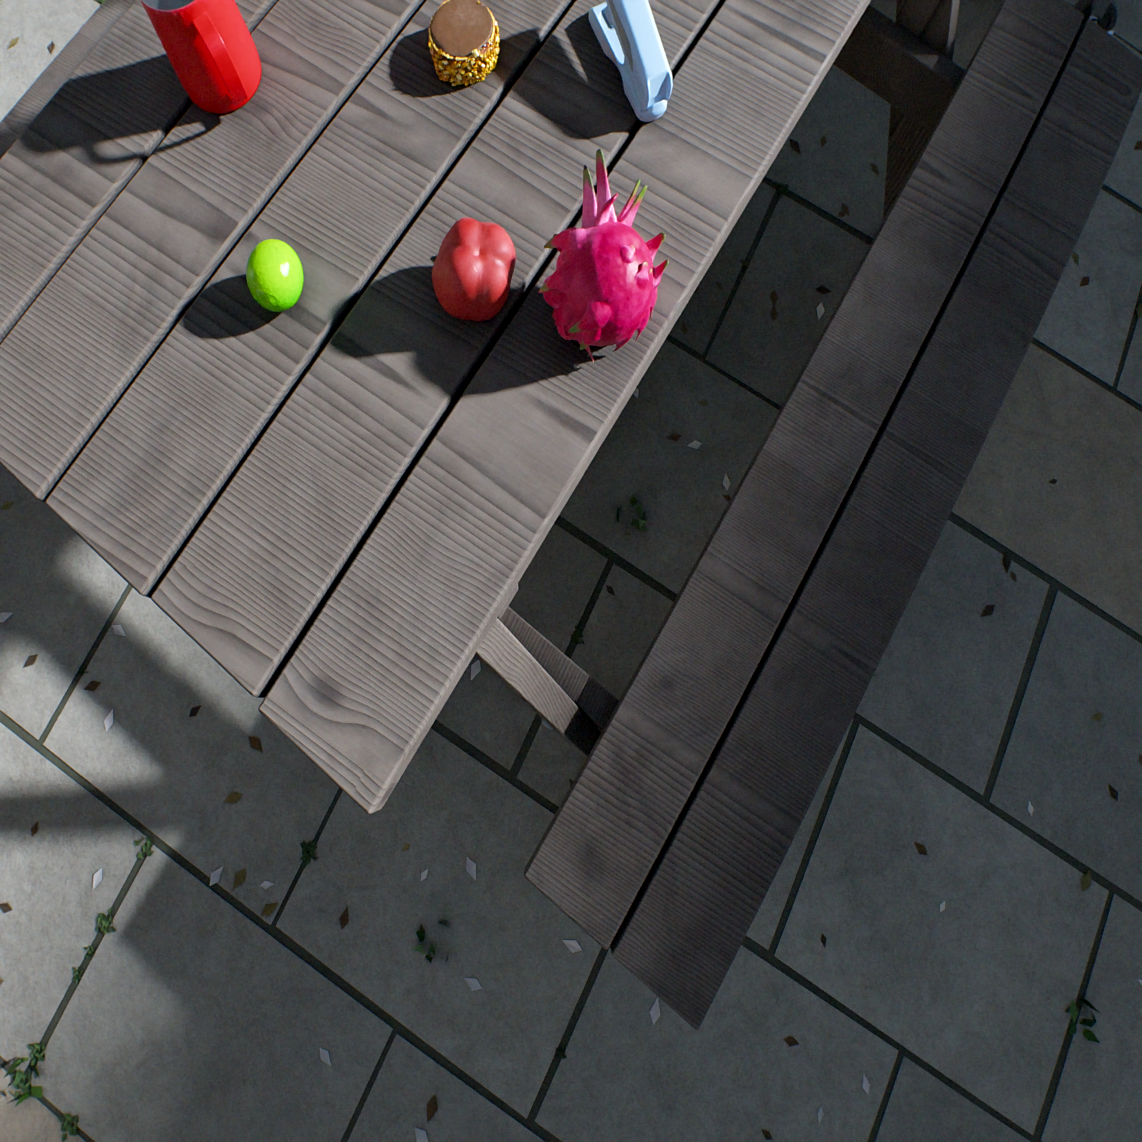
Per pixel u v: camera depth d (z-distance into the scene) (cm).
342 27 71.9
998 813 129.5
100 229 67.0
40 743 129.8
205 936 123.6
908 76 115.2
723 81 71.1
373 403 63.9
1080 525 140.3
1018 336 98.1
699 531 139.0
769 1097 119.8
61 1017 120.7
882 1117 119.5
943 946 124.7
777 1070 120.6
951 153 103.8
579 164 69.0
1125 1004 123.0
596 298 57.0
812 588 90.7
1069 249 101.0
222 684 132.1
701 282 149.5
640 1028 121.7
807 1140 118.5
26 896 124.4
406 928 124.4
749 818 85.2
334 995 122.1
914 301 98.9
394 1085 119.5
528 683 78.4
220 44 61.0
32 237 66.8
